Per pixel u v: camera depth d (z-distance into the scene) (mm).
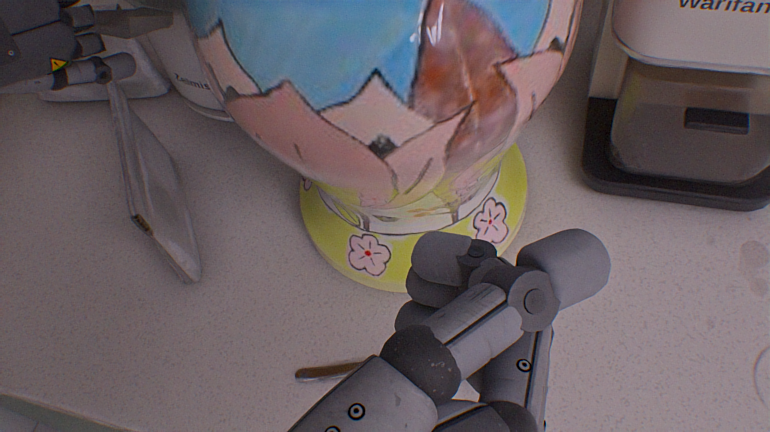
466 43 233
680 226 417
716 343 376
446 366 136
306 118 255
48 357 426
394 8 221
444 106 248
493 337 141
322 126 256
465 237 186
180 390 402
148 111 530
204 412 393
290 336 412
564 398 371
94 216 481
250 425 386
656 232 417
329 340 407
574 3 266
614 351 381
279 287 431
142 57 499
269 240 451
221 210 469
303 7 224
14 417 984
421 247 186
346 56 231
